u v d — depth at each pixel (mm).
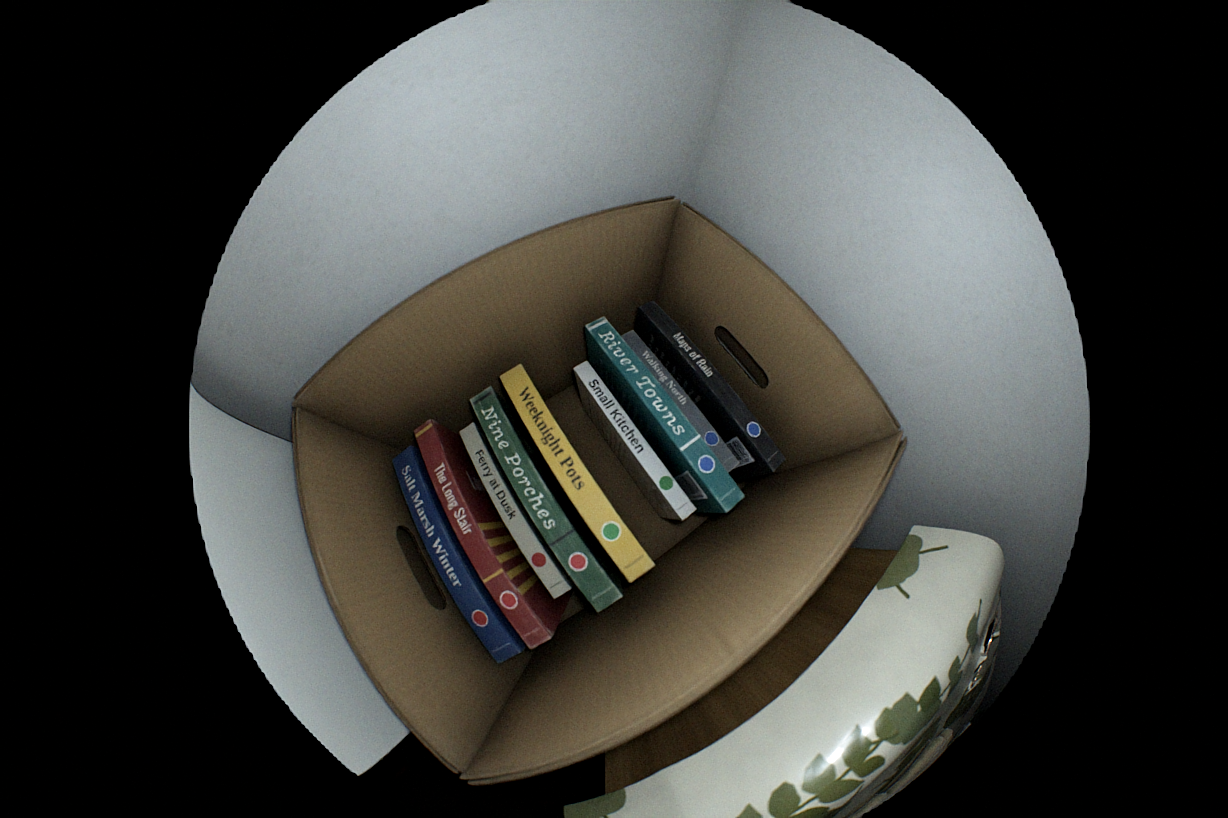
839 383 186
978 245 60
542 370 332
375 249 111
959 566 100
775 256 217
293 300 80
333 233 77
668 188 222
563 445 227
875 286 151
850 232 142
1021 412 70
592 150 148
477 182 125
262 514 68
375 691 79
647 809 62
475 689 127
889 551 207
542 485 220
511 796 280
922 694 53
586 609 305
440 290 150
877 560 212
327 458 128
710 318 284
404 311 141
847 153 99
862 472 159
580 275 232
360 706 56
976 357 98
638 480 335
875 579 192
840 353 172
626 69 88
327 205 59
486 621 175
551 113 104
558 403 404
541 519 211
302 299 87
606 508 214
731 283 227
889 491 225
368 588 109
